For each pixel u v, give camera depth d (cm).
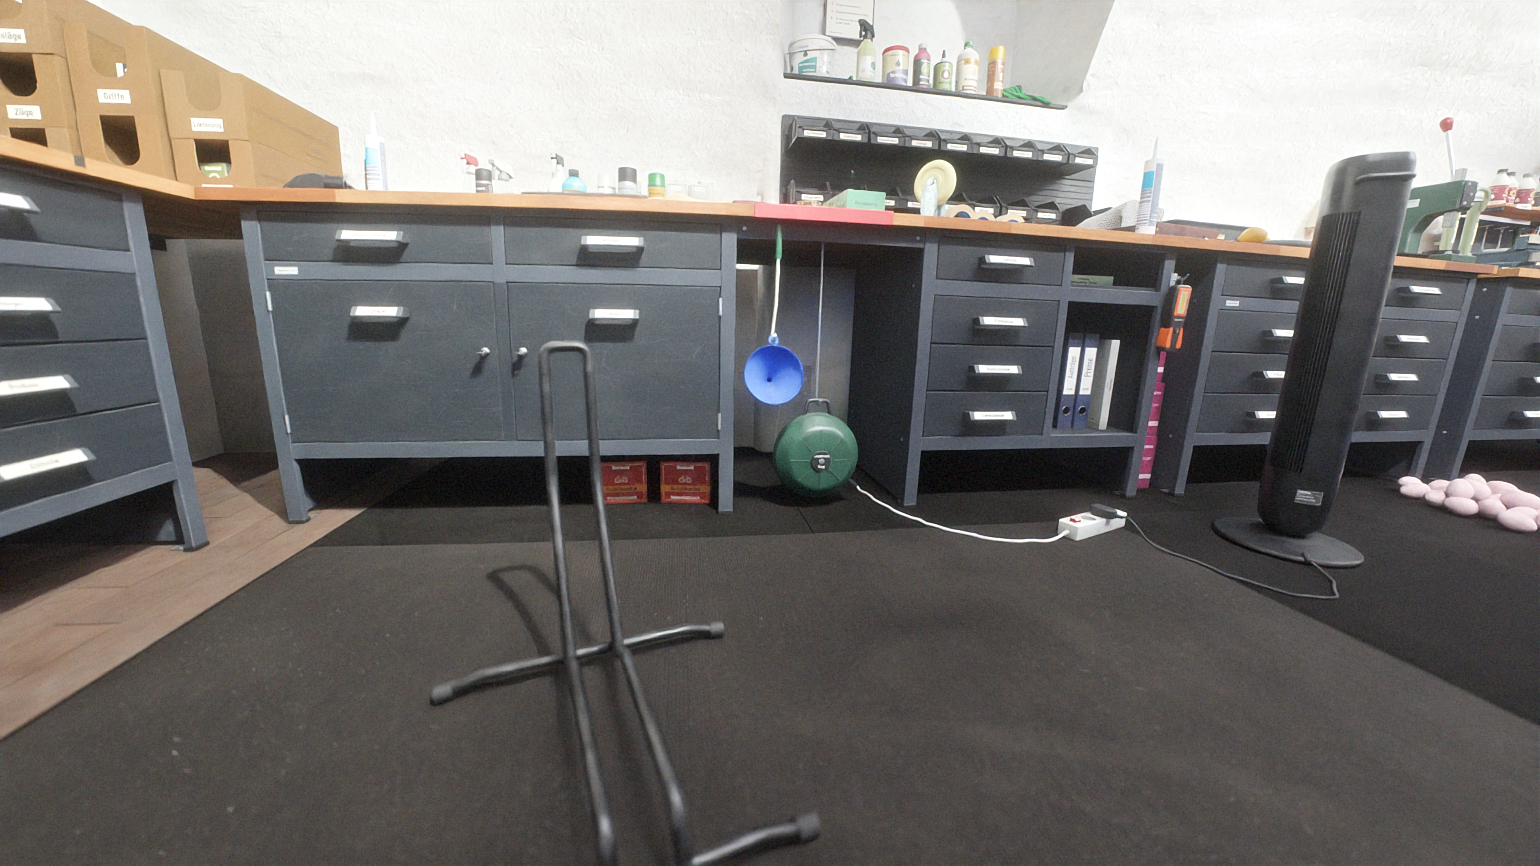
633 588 104.0
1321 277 115.2
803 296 203.4
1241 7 181.7
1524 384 184.2
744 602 100.1
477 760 61.7
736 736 67.2
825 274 202.8
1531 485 187.9
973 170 201.2
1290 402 122.6
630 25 166.4
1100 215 180.0
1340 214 111.6
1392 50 195.6
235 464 177.5
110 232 94.1
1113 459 174.5
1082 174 207.4
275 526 127.3
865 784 60.2
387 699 70.8
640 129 183.1
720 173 194.3
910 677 79.3
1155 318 153.8
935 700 74.3
